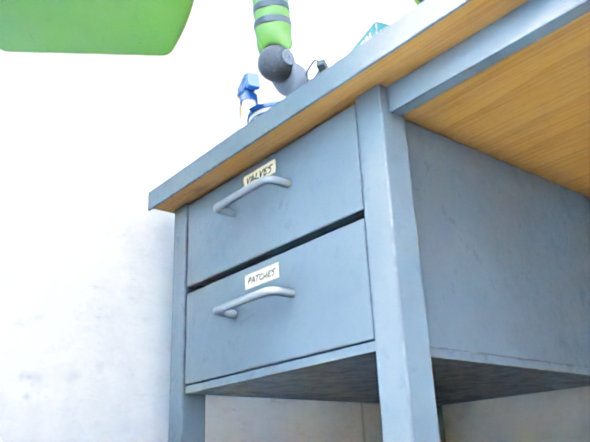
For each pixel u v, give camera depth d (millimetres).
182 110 1415
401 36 783
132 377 1162
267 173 1025
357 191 856
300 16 1765
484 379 1059
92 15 968
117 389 1139
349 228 854
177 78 1434
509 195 1074
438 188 955
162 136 1362
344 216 867
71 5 947
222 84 1512
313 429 1375
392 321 761
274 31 1372
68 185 1197
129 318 1193
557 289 1078
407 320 757
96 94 1293
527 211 1094
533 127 993
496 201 1043
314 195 924
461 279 922
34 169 1166
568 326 1064
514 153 1072
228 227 1082
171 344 1146
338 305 840
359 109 883
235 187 1090
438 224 928
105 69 1324
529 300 1015
